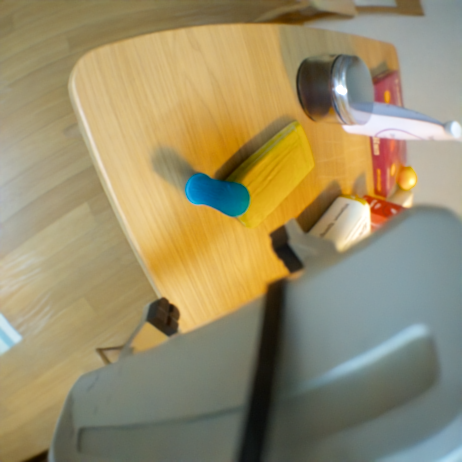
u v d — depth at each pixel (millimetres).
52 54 554
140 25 693
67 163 738
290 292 80
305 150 311
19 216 675
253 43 238
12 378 744
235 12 885
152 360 98
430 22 557
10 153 593
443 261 50
